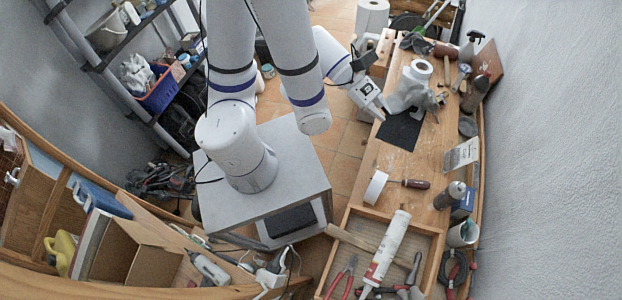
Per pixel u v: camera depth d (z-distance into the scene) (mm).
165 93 1286
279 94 2128
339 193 1645
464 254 615
